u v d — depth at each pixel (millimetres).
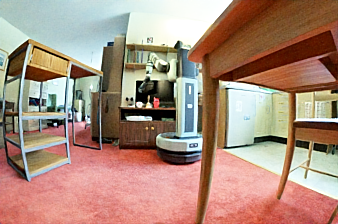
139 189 760
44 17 1526
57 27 2002
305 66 222
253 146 1713
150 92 1887
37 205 370
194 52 439
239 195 636
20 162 618
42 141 736
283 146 1507
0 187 302
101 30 2530
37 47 608
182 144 1181
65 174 785
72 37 2576
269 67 294
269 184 674
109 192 684
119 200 620
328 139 281
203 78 471
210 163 444
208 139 440
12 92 1738
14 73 615
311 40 146
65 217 382
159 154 1327
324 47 118
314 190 398
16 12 968
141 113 2057
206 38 337
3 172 448
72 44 2923
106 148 1630
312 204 307
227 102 1687
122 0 1683
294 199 427
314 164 710
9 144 989
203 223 455
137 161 1263
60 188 595
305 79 315
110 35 2804
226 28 273
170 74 1395
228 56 324
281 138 1659
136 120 1727
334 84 238
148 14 2084
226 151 1574
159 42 2122
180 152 1226
